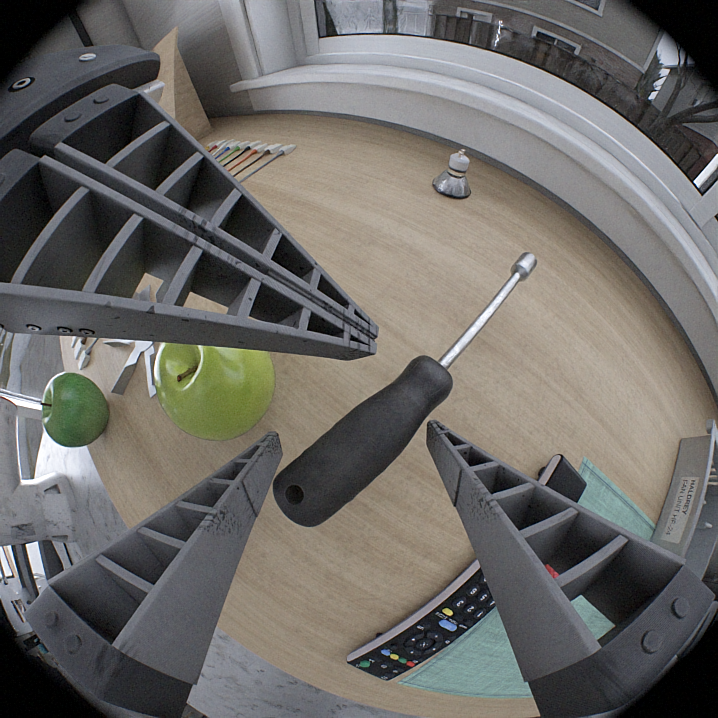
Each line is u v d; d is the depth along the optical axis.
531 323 0.177
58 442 0.100
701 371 0.135
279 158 0.275
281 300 0.058
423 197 0.228
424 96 0.210
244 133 0.337
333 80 0.221
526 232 0.212
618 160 0.139
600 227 0.198
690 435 0.111
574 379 0.159
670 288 0.145
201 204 0.053
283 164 0.267
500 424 0.154
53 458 0.204
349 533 0.136
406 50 0.193
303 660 0.092
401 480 0.147
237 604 0.113
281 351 0.071
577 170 0.166
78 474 0.200
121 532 0.177
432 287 0.190
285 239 0.058
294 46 0.233
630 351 0.162
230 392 0.106
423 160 0.257
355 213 0.222
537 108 0.171
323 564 0.129
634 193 0.111
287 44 0.220
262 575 0.125
